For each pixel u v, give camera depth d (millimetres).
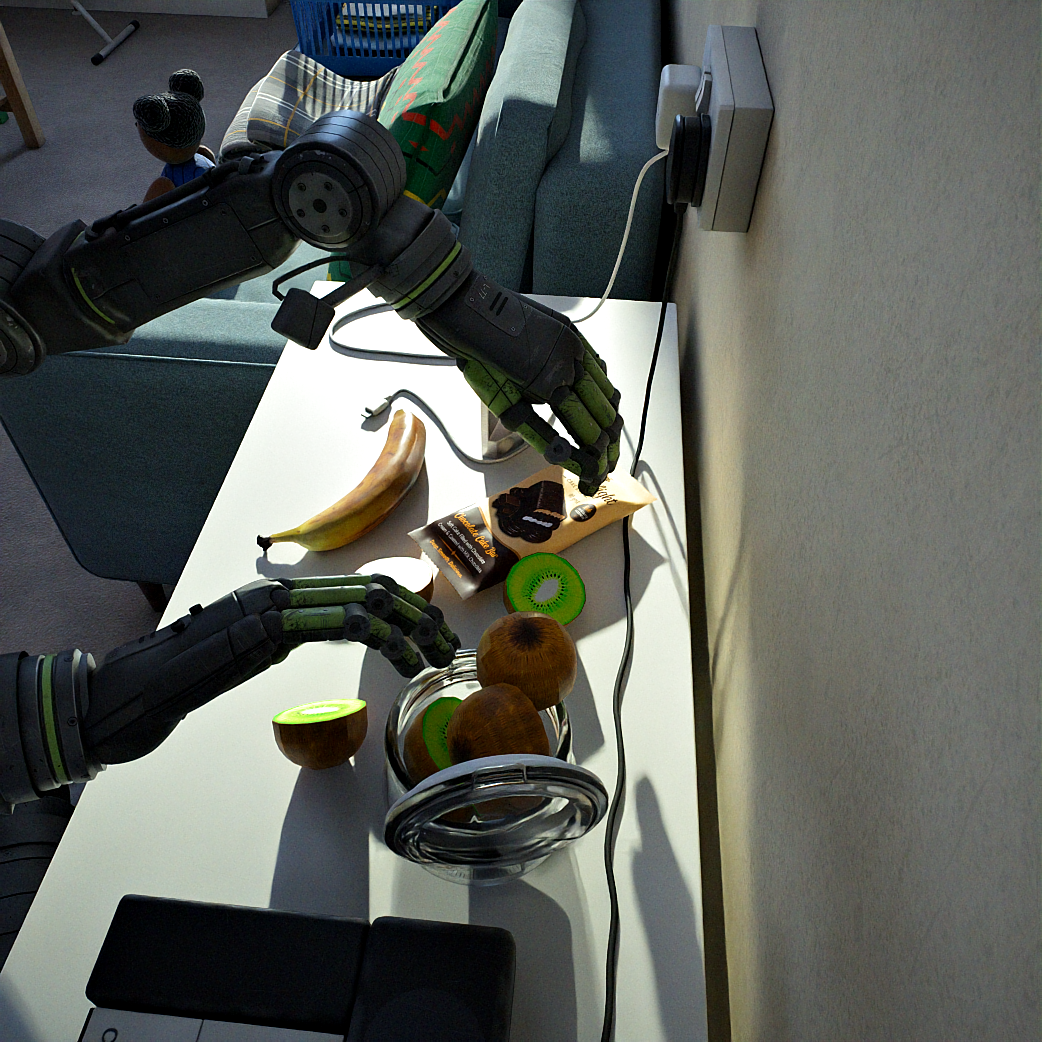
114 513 1283
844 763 328
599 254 1073
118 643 1510
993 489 229
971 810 227
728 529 604
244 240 544
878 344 327
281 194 510
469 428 766
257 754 556
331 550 671
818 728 364
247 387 1092
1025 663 207
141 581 1427
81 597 1576
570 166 1028
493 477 725
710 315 772
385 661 604
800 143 479
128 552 1345
